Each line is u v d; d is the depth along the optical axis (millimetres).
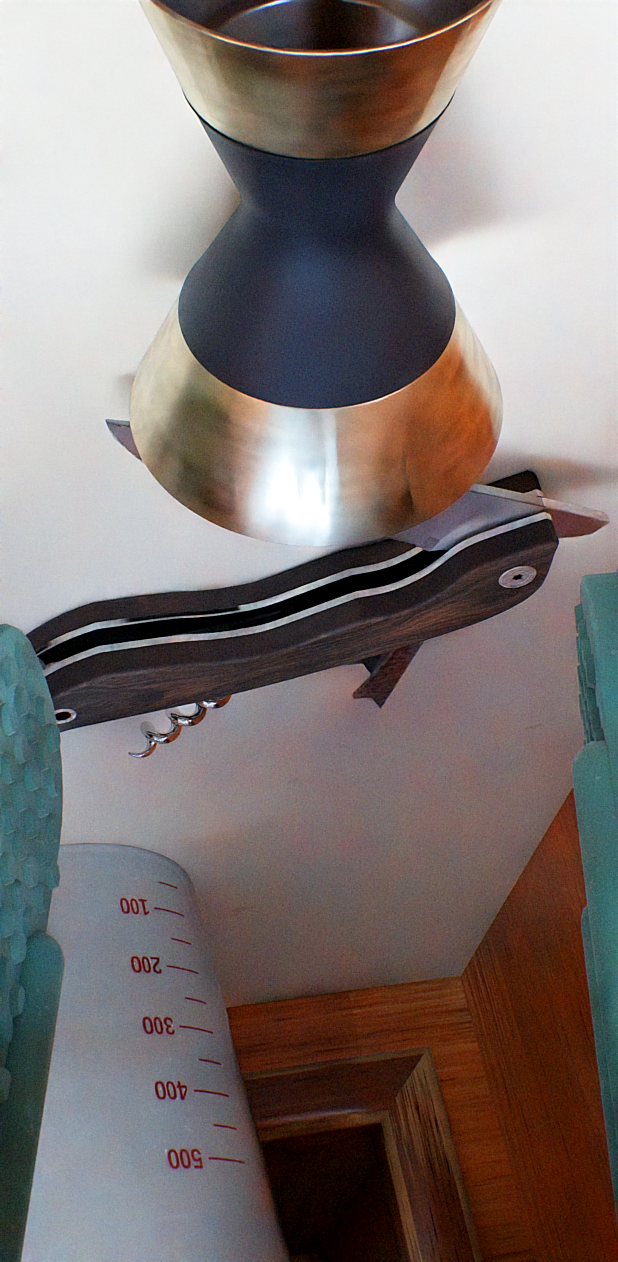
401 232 240
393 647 356
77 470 317
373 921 529
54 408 302
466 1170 546
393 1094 541
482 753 448
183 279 282
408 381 244
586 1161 487
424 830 481
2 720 162
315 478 247
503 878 522
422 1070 547
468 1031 571
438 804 469
